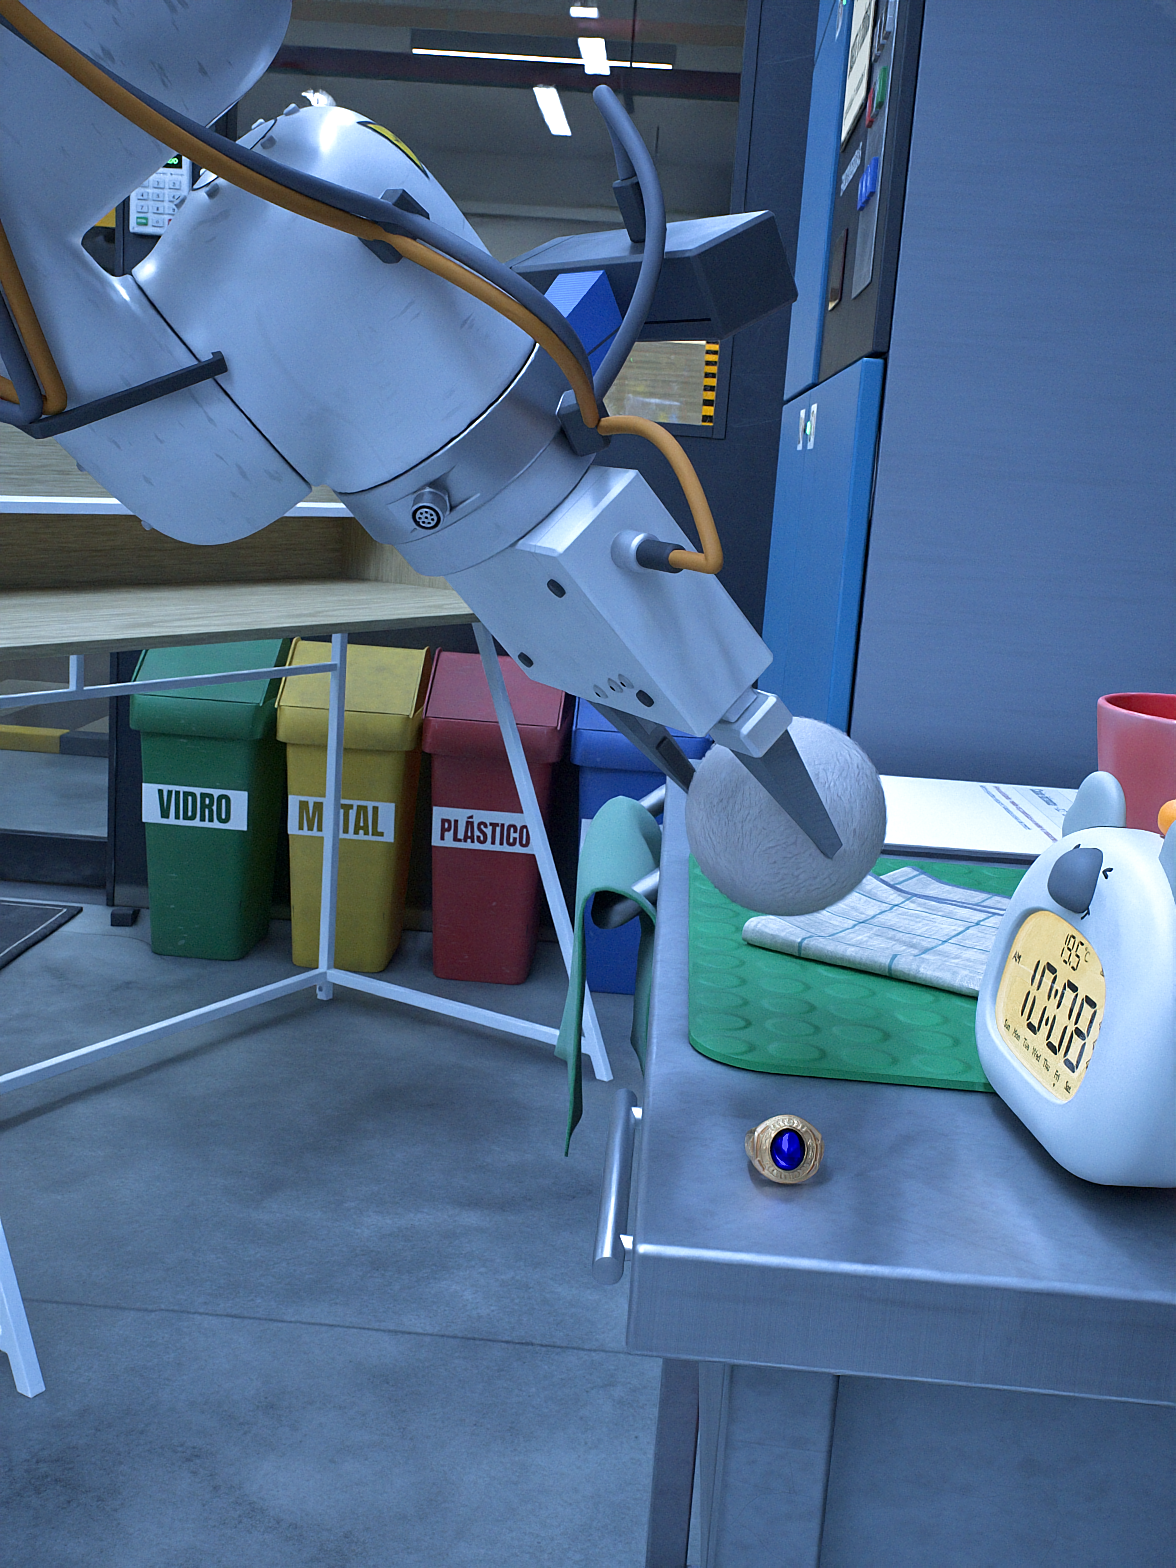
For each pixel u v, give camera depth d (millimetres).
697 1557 1568
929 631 1172
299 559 2803
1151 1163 468
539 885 3248
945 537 1160
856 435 1153
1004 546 1158
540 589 493
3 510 2135
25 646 1752
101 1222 2138
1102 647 1167
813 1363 440
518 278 424
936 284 1129
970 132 1110
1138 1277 439
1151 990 461
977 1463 488
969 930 735
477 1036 2906
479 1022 2859
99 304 411
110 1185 2243
